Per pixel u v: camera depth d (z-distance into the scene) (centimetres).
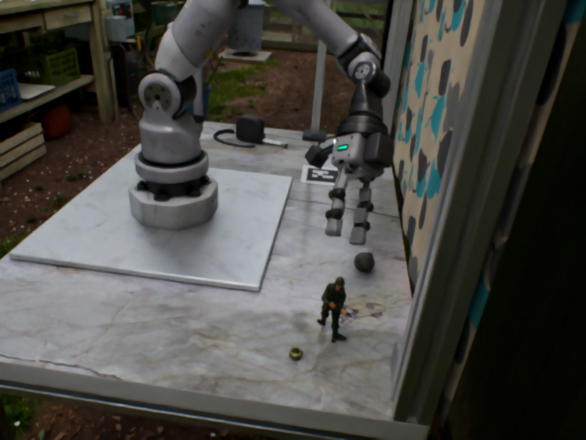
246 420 53.1
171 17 385.2
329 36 62.4
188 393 49.6
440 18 74.3
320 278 68.2
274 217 80.8
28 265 66.4
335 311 54.6
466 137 32.6
